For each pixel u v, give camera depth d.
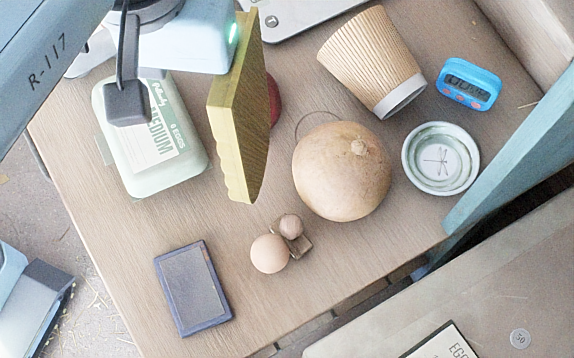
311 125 0.884
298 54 0.915
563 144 0.654
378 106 0.836
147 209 0.851
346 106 0.892
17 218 1.719
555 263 0.827
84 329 1.634
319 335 1.628
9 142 0.298
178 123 0.809
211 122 0.499
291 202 0.853
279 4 0.918
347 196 0.766
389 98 0.822
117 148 0.802
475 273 0.824
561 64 0.832
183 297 0.803
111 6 0.354
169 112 0.814
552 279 0.821
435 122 0.859
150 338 0.803
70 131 0.883
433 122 0.859
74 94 0.899
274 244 0.776
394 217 0.846
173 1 0.438
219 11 0.455
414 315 0.810
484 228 1.589
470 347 0.794
